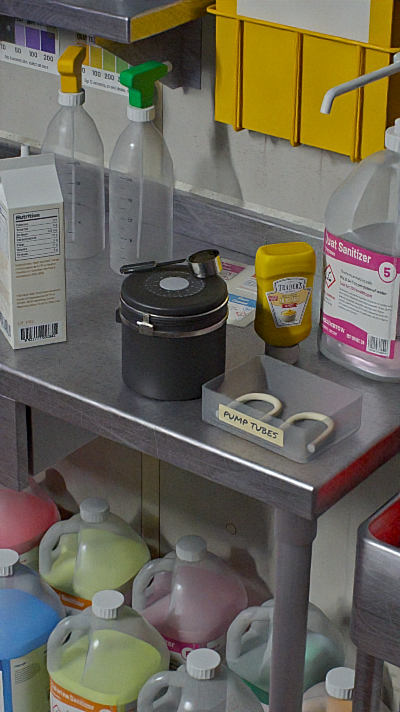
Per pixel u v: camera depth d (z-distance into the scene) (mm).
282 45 2013
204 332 1827
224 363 1891
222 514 2487
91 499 2488
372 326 1880
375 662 1812
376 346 1888
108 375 1915
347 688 2097
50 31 2327
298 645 1879
